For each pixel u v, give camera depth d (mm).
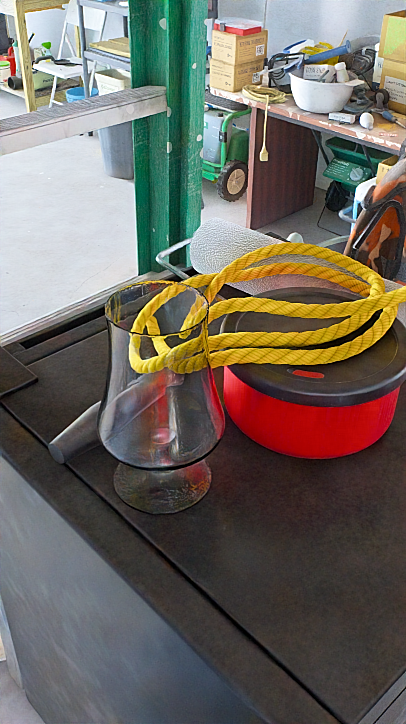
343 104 3377
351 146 4068
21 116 842
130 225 4087
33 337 681
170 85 894
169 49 864
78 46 5630
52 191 4468
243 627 430
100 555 475
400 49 3287
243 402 536
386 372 509
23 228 4038
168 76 885
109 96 906
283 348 537
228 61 3615
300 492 518
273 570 462
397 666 409
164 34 902
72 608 571
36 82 5566
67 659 648
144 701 528
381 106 3421
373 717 405
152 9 897
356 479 530
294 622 432
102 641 547
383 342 545
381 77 3432
